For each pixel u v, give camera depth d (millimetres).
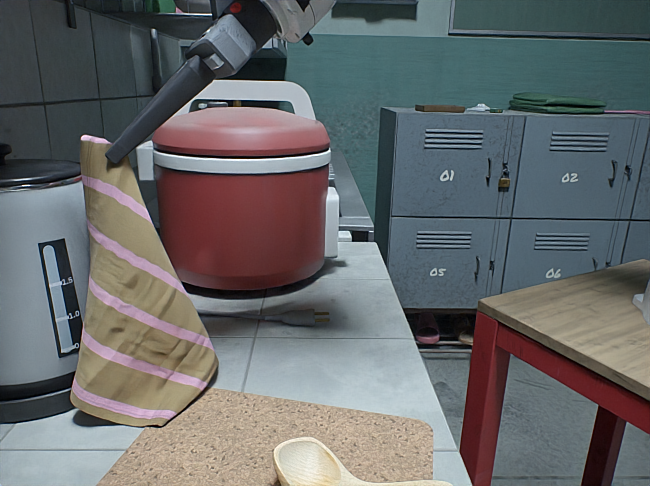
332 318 669
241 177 657
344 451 420
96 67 913
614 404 519
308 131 699
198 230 687
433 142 1746
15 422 454
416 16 2037
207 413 464
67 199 457
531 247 1875
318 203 740
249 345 595
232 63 399
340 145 2188
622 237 1871
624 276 767
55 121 768
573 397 1860
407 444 430
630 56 2103
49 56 749
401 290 1916
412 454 418
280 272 716
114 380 446
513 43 2077
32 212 433
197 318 490
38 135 721
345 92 2121
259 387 513
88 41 878
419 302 1934
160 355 467
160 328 460
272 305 704
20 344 446
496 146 1756
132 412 458
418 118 1720
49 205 443
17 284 436
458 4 2018
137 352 453
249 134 650
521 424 1704
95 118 909
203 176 660
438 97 2136
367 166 2219
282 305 704
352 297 736
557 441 1625
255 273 702
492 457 730
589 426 1701
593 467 945
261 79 2097
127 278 441
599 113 1875
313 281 793
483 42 2073
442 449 432
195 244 695
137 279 444
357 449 423
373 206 2276
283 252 709
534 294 692
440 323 2419
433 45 2072
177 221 701
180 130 665
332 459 383
